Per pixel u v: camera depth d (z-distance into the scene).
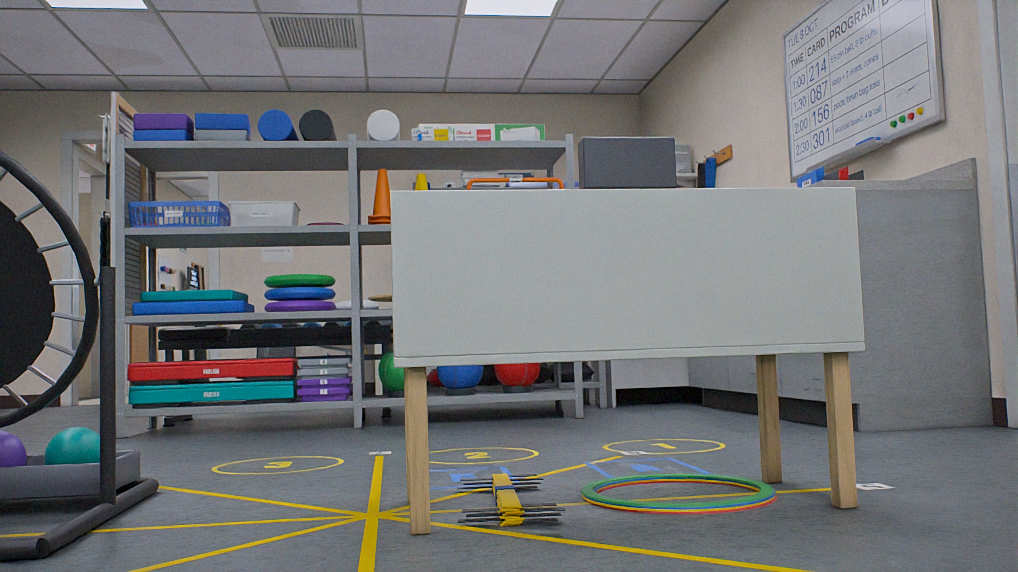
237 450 3.009
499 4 5.208
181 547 1.486
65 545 1.531
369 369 6.712
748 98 4.998
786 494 1.807
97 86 6.498
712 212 1.620
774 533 1.446
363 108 6.855
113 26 5.347
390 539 1.498
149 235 3.702
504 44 5.895
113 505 1.771
